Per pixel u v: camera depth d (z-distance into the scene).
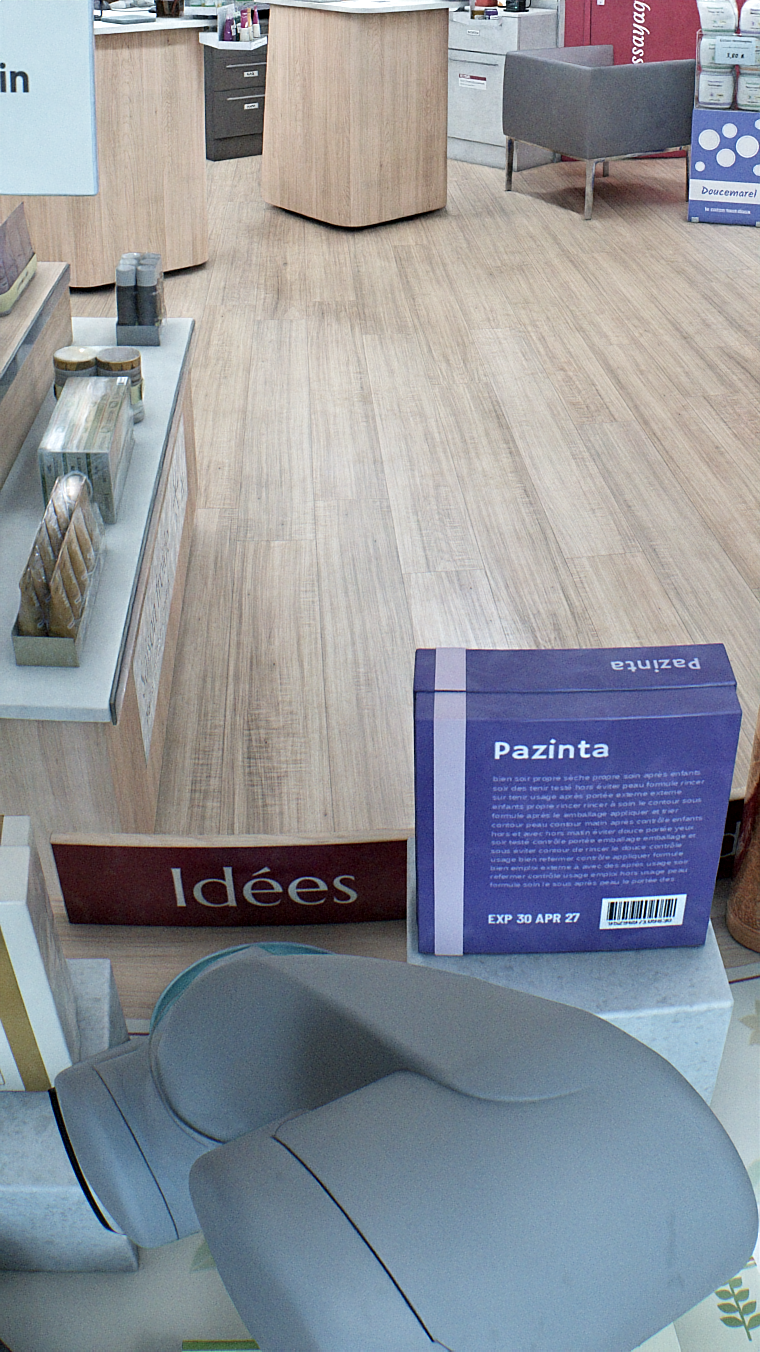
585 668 0.500
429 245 5.006
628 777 0.468
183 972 0.573
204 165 4.545
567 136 5.506
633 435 3.154
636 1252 0.111
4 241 2.101
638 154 5.591
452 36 6.653
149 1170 0.229
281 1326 0.097
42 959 0.406
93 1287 0.353
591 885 0.475
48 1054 0.409
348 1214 0.110
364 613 2.262
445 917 0.476
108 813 1.236
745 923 0.625
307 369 3.596
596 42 6.680
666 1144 0.126
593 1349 0.100
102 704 1.216
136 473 1.824
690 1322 0.293
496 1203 0.114
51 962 0.424
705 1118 0.130
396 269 4.659
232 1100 0.178
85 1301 0.343
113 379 1.914
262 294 4.301
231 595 2.301
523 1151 0.123
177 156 4.421
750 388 3.470
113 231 4.235
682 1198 0.119
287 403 3.329
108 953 0.603
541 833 0.471
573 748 0.465
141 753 1.460
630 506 2.744
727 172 5.348
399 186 5.297
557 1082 0.135
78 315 3.969
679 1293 0.110
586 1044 0.143
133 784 1.364
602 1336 0.101
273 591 2.329
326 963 0.187
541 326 4.033
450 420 3.249
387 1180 0.117
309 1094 0.168
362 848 0.647
